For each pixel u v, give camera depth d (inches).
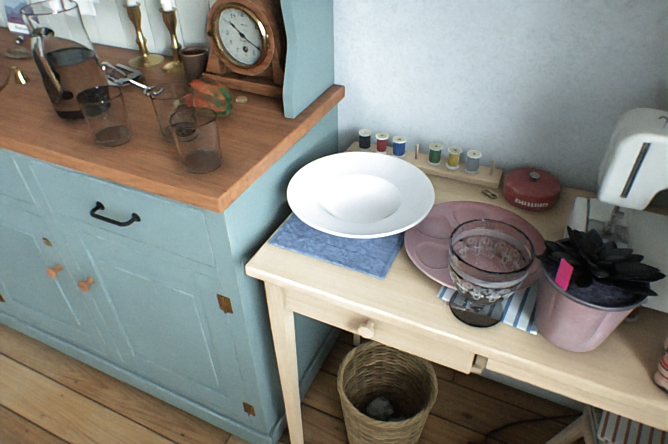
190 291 41.63
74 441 54.25
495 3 36.27
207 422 55.81
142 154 35.19
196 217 34.66
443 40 39.45
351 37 42.67
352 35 42.52
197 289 40.39
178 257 38.78
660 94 35.11
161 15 48.29
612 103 36.80
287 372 42.00
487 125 42.01
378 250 34.75
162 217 36.49
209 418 54.71
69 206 41.51
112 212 39.11
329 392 58.63
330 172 39.30
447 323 29.72
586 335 26.51
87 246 44.33
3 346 64.54
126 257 42.41
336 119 46.64
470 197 39.94
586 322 25.71
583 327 26.08
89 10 48.50
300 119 39.22
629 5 32.87
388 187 38.38
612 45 34.63
